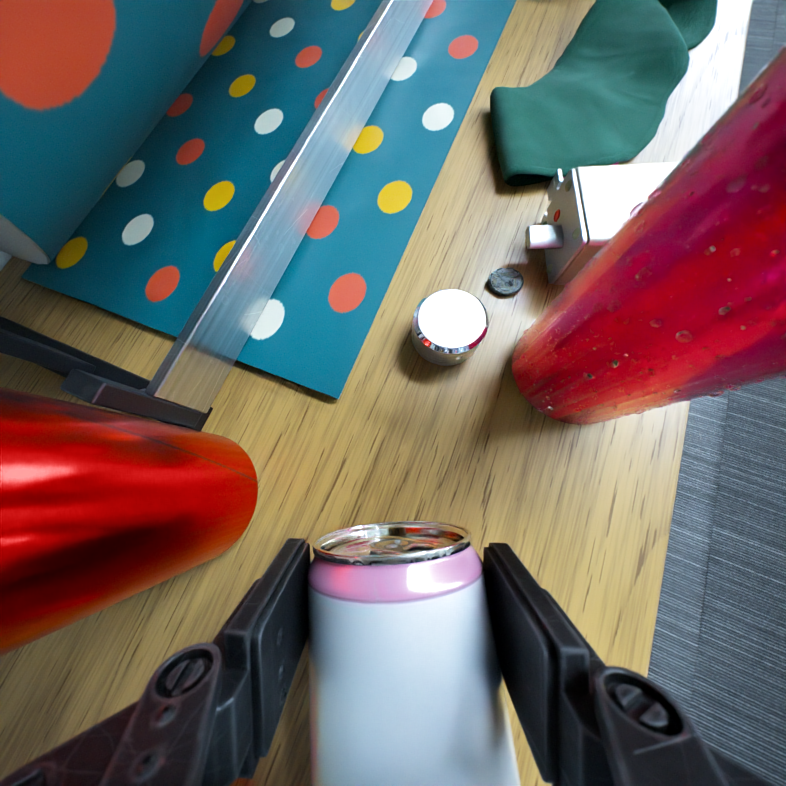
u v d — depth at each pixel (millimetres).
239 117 203
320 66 209
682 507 882
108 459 65
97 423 69
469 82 189
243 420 146
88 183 96
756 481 880
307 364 146
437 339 128
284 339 151
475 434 132
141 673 120
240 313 137
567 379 99
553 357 100
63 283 178
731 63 176
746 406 940
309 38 220
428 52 201
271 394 148
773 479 877
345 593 72
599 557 114
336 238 165
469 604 72
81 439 62
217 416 148
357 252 161
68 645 126
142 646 123
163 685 52
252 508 124
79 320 174
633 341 71
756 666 767
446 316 131
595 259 81
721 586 820
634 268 65
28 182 77
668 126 168
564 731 52
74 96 78
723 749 731
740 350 57
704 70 177
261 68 216
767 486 874
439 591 69
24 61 67
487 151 177
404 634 66
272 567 80
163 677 54
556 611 62
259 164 188
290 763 107
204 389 132
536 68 192
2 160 70
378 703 63
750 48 1352
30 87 69
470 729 63
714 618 803
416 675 64
